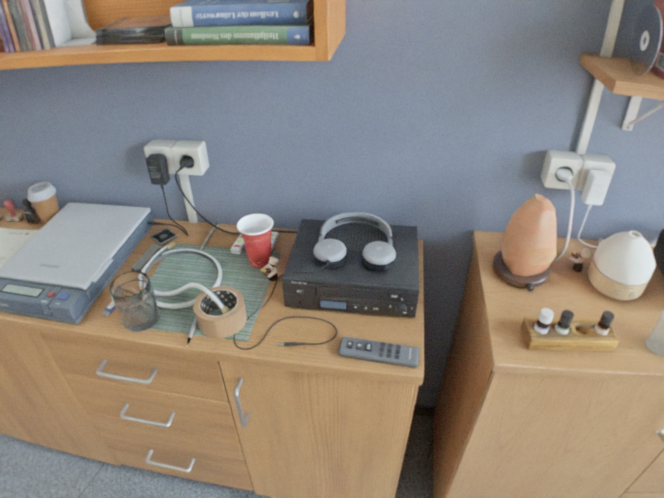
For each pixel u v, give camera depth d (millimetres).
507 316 875
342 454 1068
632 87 679
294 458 1118
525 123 937
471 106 938
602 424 863
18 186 1276
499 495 1094
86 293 950
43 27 790
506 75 886
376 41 892
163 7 896
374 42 894
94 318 946
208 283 1031
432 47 881
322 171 1090
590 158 926
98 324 932
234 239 1168
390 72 925
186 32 738
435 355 1406
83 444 1317
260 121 1038
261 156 1092
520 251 895
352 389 904
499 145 977
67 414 1210
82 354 1002
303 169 1095
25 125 1143
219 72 983
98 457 1355
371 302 915
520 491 1069
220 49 735
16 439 1500
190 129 1078
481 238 1083
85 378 1065
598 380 786
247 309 963
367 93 960
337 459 1086
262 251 1036
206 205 1205
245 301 983
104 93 1054
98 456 1350
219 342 892
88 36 860
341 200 1129
